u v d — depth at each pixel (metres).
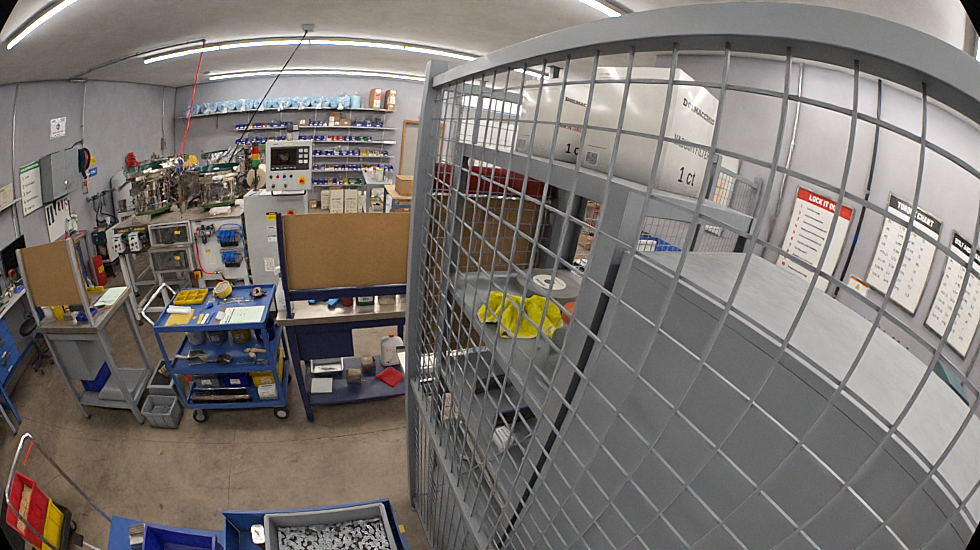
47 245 0.656
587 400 0.426
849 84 0.919
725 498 0.223
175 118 4.566
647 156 0.468
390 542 0.782
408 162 7.694
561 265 1.164
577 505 0.438
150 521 0.835
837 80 0.992
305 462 1.702
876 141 0.841
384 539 0.850
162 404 1.549
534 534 0.556
